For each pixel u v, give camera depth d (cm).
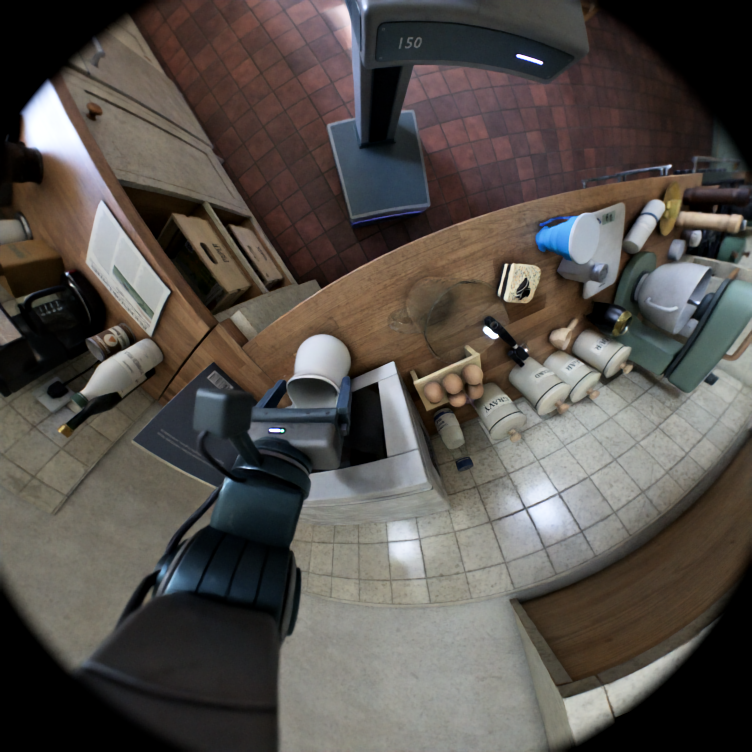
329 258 96.7
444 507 29.9
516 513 28.6
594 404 32.8
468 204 76.6
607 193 12.9
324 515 27.8
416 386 36.3
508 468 37.6
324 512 25.2
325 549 41.0
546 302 29.7
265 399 19.7
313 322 31.8
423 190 58.4
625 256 19.6
